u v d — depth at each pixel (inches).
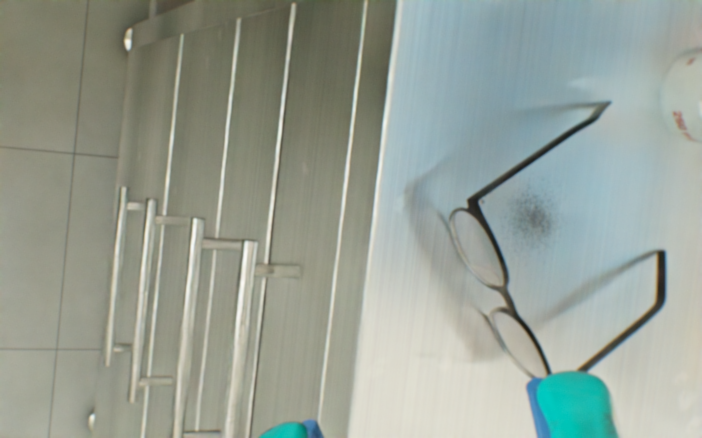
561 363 21.27
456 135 19.44
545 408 5.46
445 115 19.28
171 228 34.61
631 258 21.76
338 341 20.01
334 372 20.08
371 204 19.01
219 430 27.48
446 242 19.64
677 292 22.48
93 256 50.85
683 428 23.08
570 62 20.41
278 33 25.33
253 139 26.63
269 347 24.23
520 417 20.97
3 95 48.02
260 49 26.64
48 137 49.17
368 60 19.64
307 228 22.44
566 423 5.27
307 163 22.73
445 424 20.16
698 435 23.31
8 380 49.76
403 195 19.09
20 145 48.64
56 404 50.95
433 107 19.14
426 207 19.34
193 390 30.40
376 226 18.92
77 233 50.35
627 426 22.31
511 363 20.70
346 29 21.15
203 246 26.47
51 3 48.46
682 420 23.03
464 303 20.00
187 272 26.43
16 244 49.12
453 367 20.08
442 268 19.68
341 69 21.25
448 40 19.10
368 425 19.38
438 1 18.91
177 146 34.67
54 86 48.99
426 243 19.44
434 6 18.88
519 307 20.61
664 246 22.14
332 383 20.13
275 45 25.49
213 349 28.71
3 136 48.24
